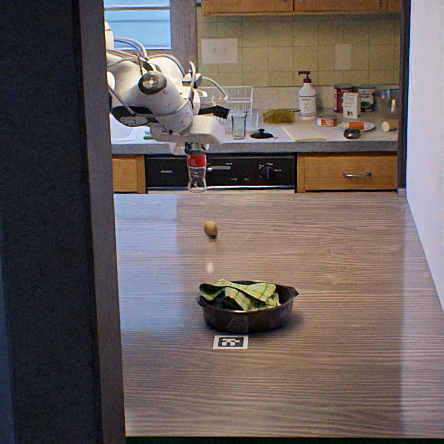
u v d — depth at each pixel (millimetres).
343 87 5319
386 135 4953
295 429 2607
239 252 3736
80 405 945
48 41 862
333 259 3654
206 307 3147
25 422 946
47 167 888
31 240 903
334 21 5366
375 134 4975
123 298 3381
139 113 3092
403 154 4257
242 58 5434
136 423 2651
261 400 2746
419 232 3838
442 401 2722
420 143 3800
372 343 3041
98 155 947
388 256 3669
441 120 3262
